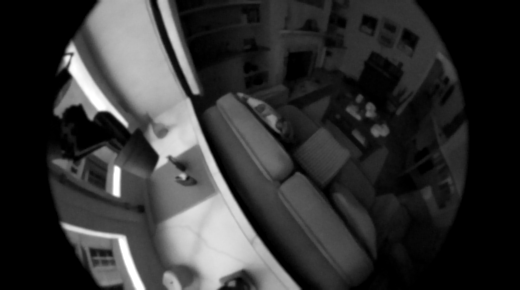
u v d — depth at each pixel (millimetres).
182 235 270
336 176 754
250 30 1370
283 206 391
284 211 380
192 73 511
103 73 202
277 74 1820
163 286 123
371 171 1131
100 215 99
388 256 268
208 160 415
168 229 275
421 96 1494
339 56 2257
